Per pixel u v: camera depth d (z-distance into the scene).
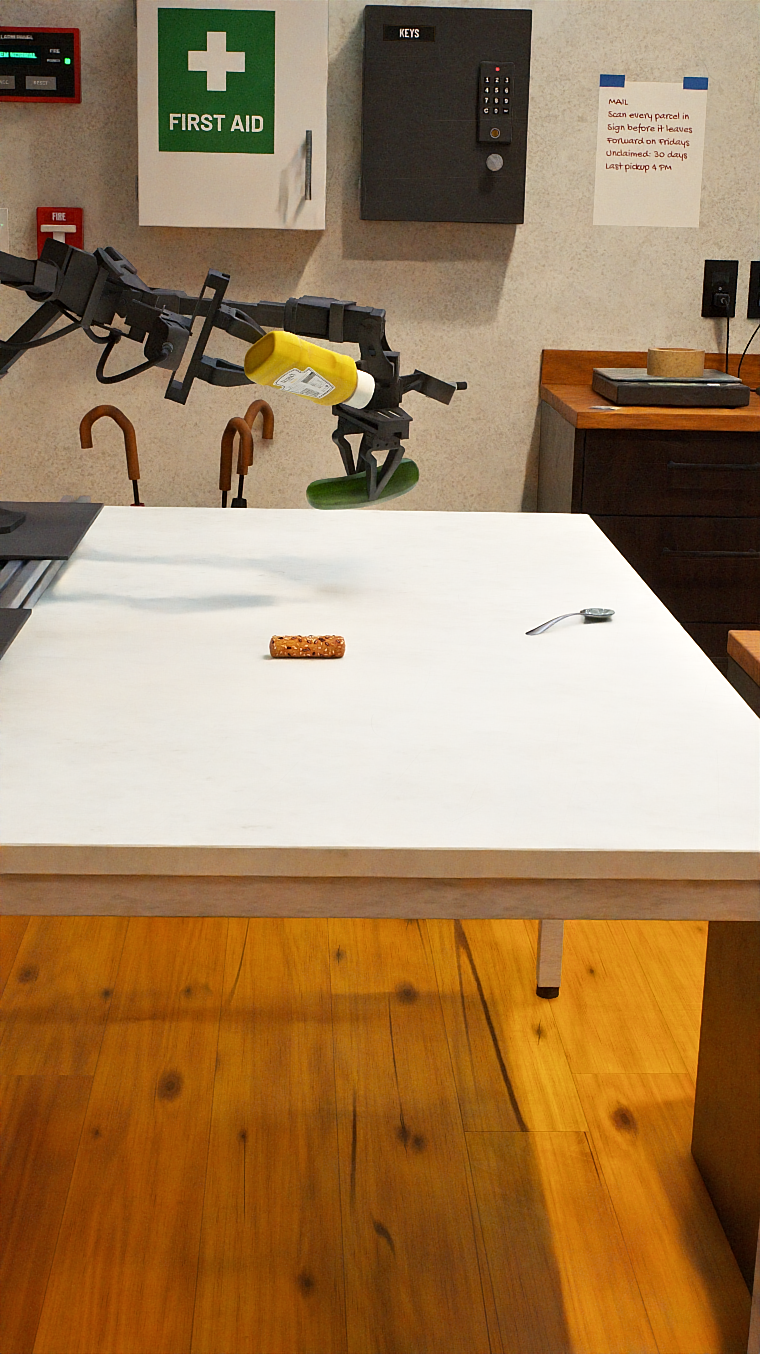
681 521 3.306
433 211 3.511
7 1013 2.851
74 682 1.774
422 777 1.510
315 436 3.715
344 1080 2.662
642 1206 2.345
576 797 1.468
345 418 2.272
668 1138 2.518
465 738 1.621
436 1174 2.412
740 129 3.595
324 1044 2.774
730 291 3.671
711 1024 2.371
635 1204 2.350
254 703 1.716
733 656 2.275
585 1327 2.089
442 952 3.122
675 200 3.621
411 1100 2.608
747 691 2.203
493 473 3.753
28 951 3.085
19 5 3.470
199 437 3.704
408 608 2.124
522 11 3.422
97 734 1.607
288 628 2.013
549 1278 2.184
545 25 3.526
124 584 2.217
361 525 2.648
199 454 3.713
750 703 2.189
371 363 2.194
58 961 3.048
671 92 3.566
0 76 3.471
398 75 3.442
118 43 3.497
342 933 3.192
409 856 1.349
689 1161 2.458
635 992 2.981
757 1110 2.134
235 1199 2.340
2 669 1.815
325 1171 2.413
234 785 1.478
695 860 1.358
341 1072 2.687
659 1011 2.913
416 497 3.758
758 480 3.293
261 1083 2.647
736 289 3.670
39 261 1.867
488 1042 2.793
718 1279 2.189
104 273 1.955
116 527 2.588
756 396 3.559
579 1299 2.143
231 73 3.383
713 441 3.270
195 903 1.363
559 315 3.674
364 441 2.299
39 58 3.467
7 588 2.026
